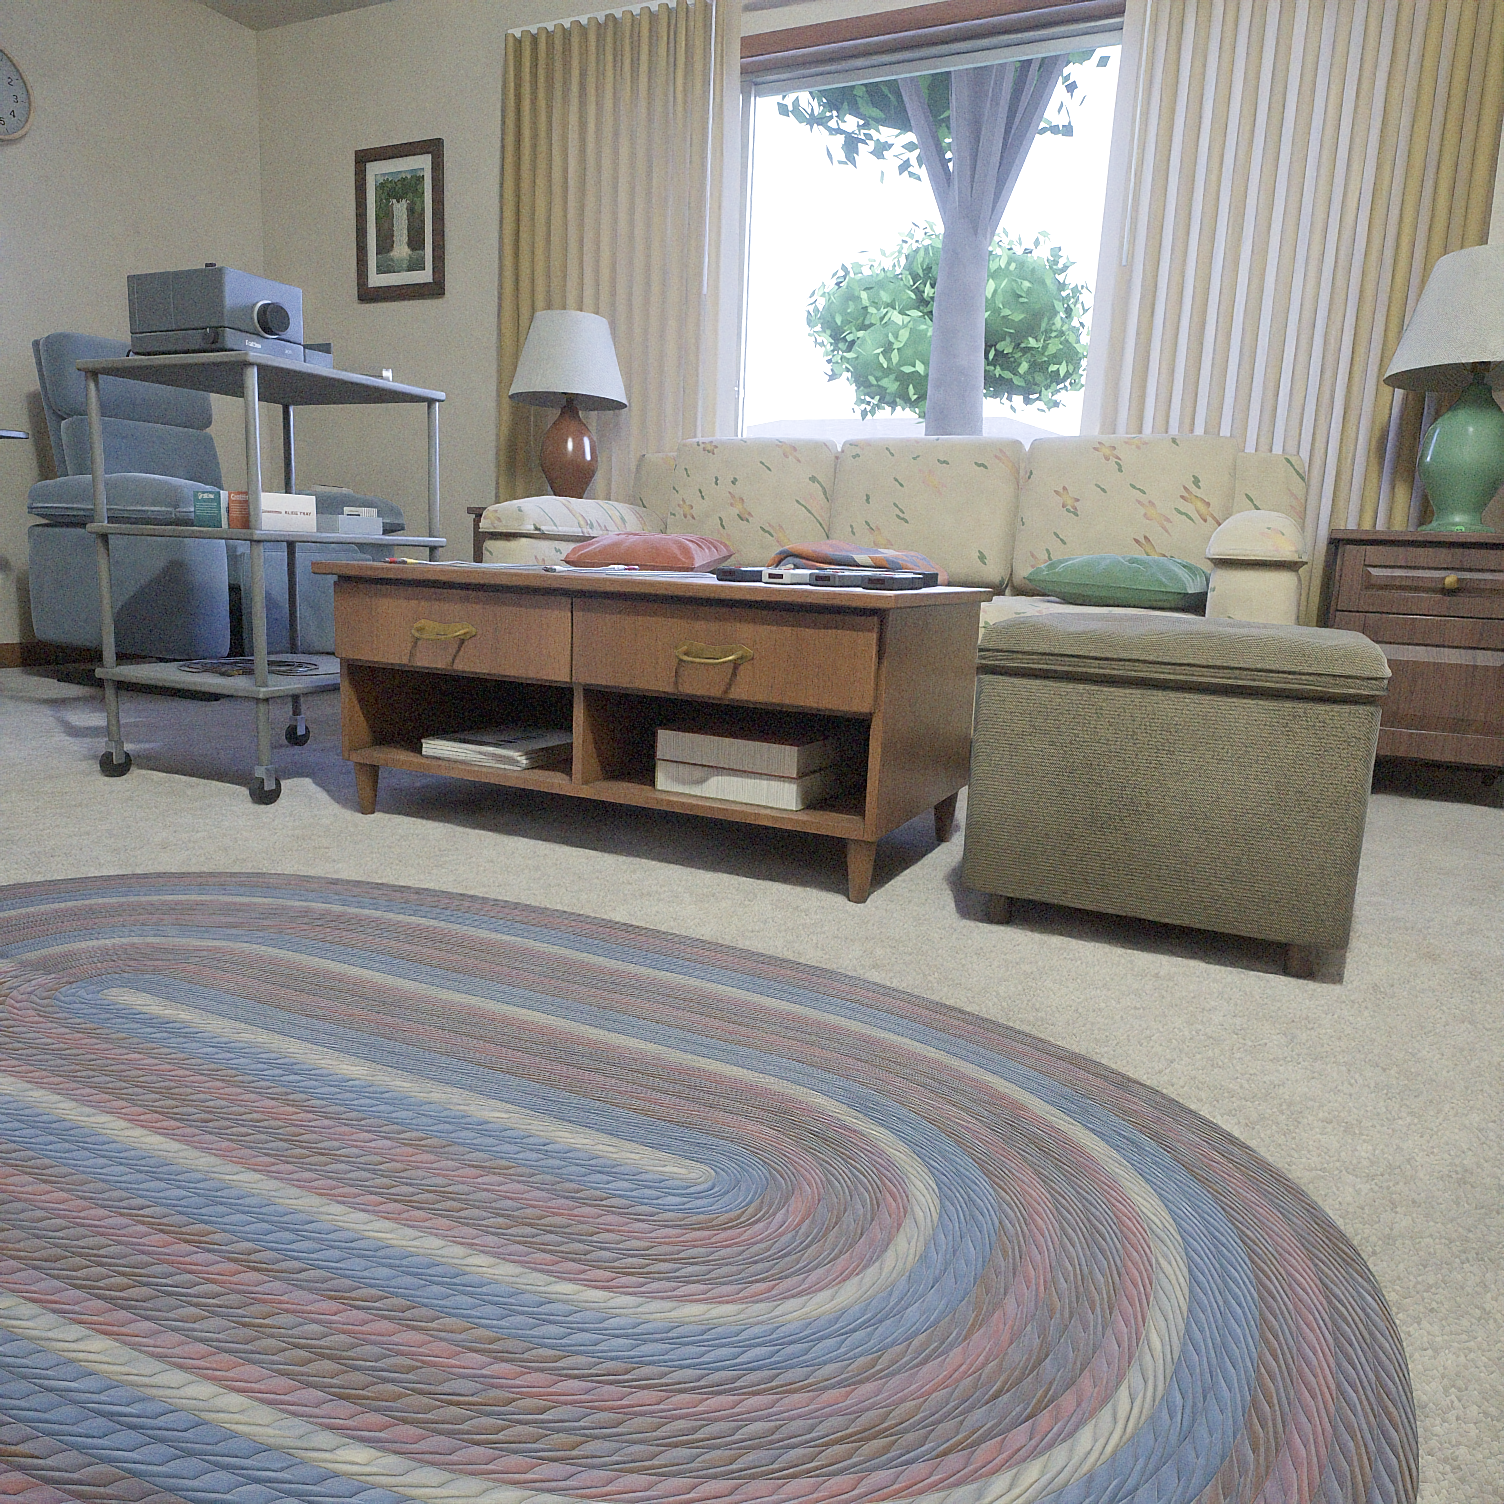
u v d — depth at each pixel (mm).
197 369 2035
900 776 1661
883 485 3171
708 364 3641
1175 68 2943
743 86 3735
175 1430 617
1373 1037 1236
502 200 3892
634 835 1968
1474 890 1848
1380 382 2842
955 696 1882
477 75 4047
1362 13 2812
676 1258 790
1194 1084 1108
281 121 4468
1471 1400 694
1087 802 1460
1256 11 2847
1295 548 2158
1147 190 3077
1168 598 2396
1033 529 3000
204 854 1747
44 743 2572
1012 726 1489
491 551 2978
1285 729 1346
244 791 2181
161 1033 1105
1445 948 1547
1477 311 2395
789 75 3670
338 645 1953
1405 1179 948
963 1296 761
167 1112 955
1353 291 2901
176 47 4173
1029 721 1478
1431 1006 1335
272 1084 1012
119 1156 885
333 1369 667
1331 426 2963
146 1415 626
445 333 4271
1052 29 3293
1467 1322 766
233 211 4464
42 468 3913
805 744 1677
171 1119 944
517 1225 820
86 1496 574
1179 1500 601
